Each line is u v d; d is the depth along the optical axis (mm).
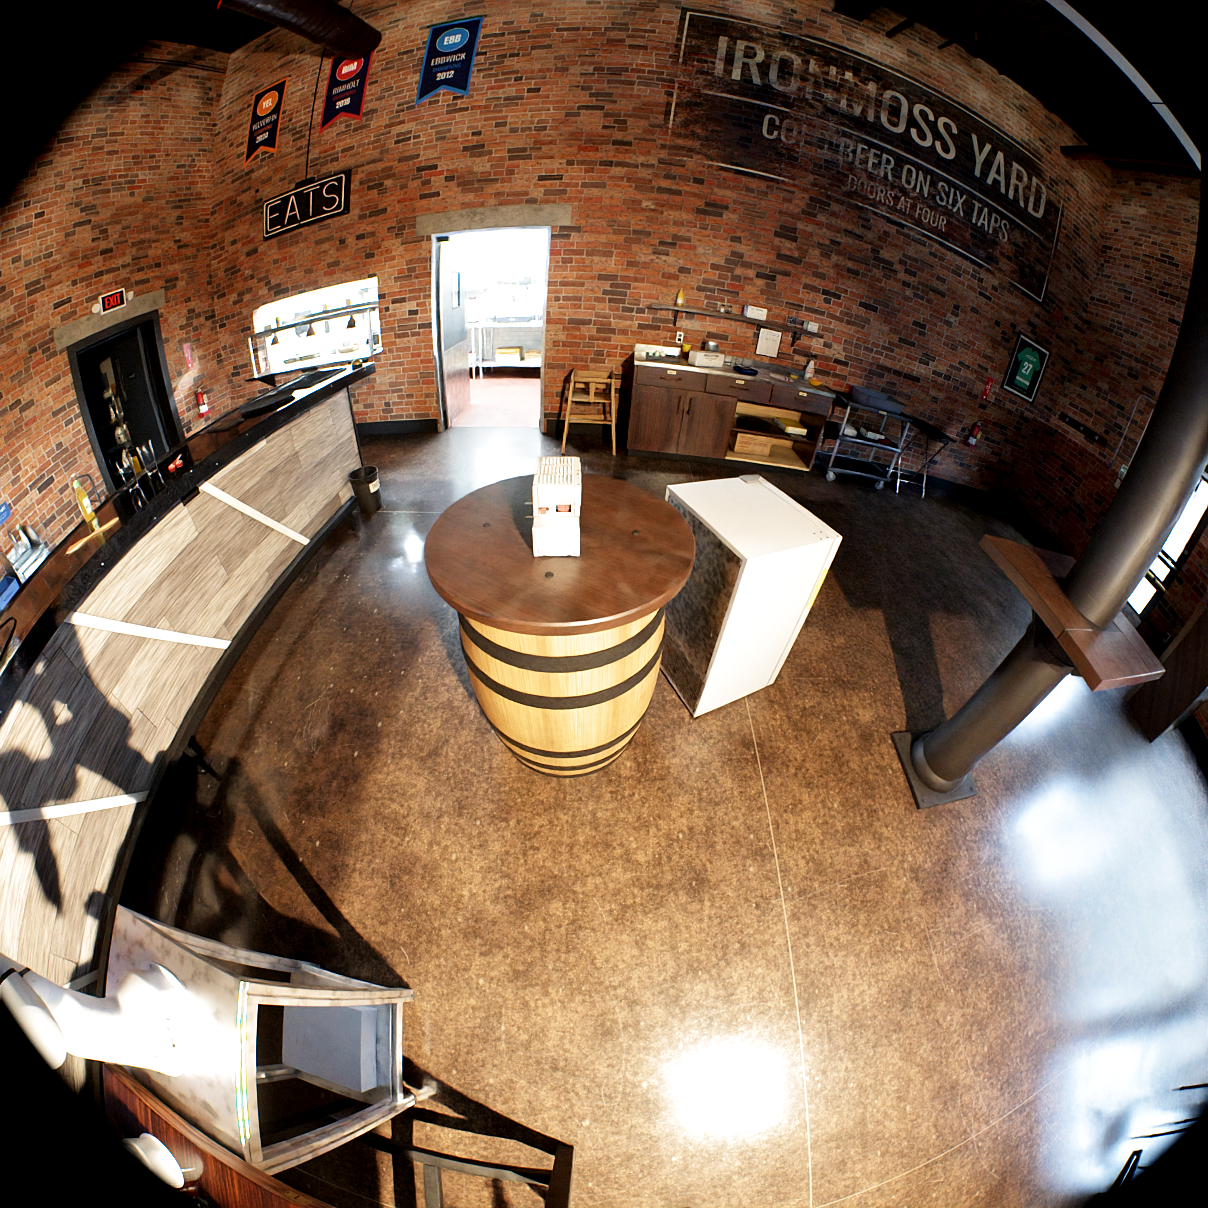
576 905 1155
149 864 698
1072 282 2439
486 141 2072
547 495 951
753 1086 690
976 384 3607
